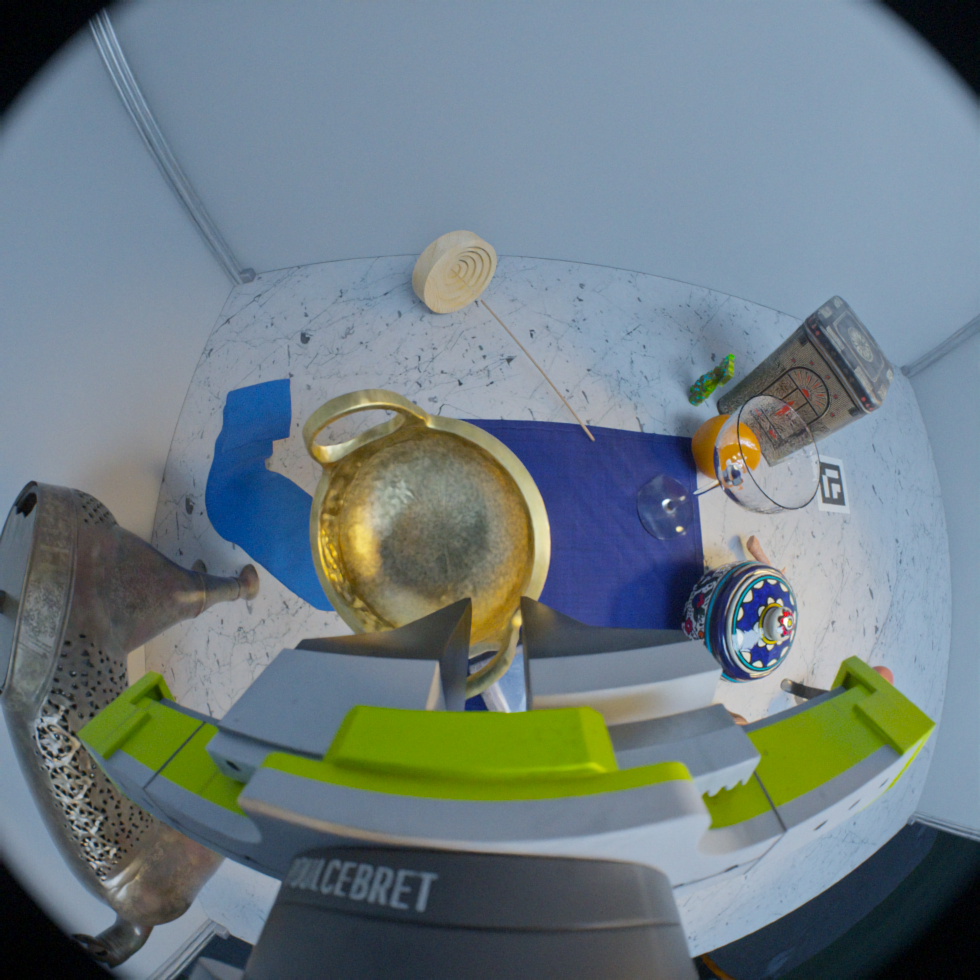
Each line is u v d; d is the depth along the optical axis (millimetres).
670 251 400
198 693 277
